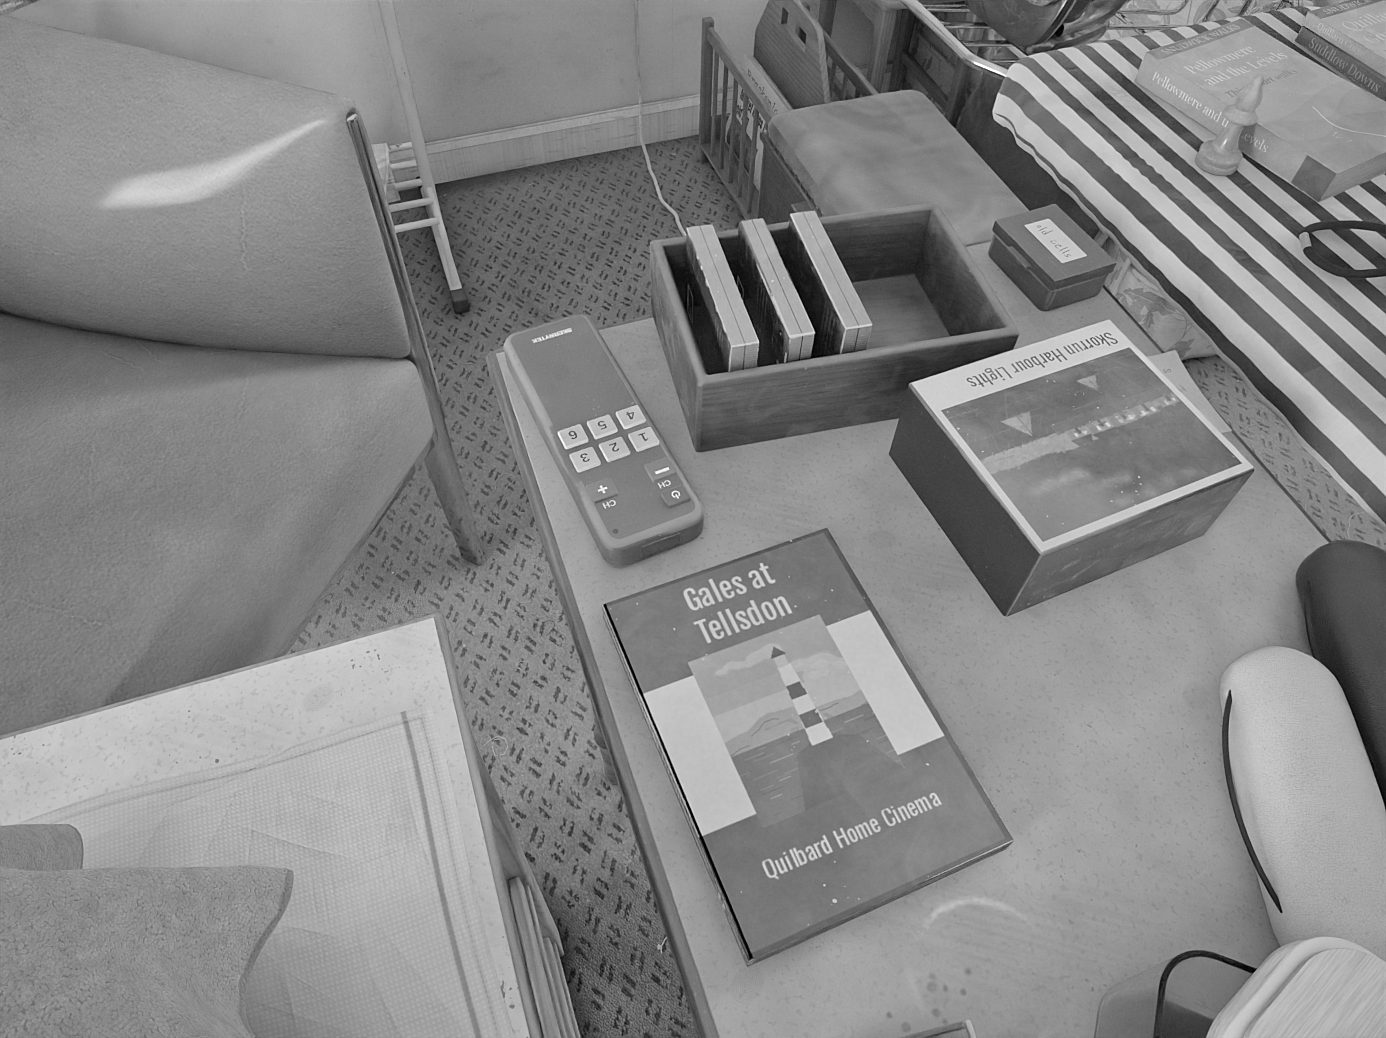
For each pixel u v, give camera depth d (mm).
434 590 1355
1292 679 455
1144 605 523
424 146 1623
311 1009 397
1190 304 624
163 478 861
